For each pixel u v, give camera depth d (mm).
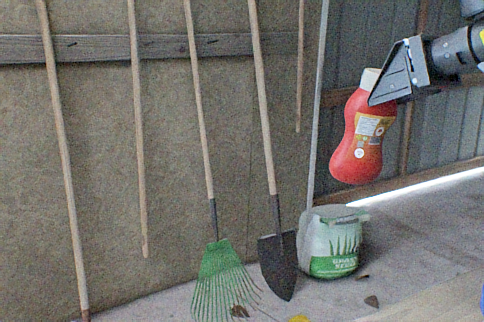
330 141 3648
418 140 4198
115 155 2404
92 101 2289
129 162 2452
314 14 2907
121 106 2370
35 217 2259
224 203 2830
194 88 2567
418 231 3525
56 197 2291
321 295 2741
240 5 2618
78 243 2120
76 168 2313
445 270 3054
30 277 2305
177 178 2623
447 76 898
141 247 2590
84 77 2247
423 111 4152
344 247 2825
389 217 3719
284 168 3029
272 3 2728
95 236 2436
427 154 4307
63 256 2369
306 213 2948
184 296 2680
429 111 4195
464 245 3365
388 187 4046
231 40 2605
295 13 2829
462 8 853
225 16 2582
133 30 2184
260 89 2585
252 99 2787
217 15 2555
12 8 2040
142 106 2428
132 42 2193
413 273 3002
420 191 4229
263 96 2587
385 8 3650
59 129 2081
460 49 852
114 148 2394
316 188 3652
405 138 4057
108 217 2452
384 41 3719
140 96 2237
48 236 2309
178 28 2450
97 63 2266
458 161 4555
